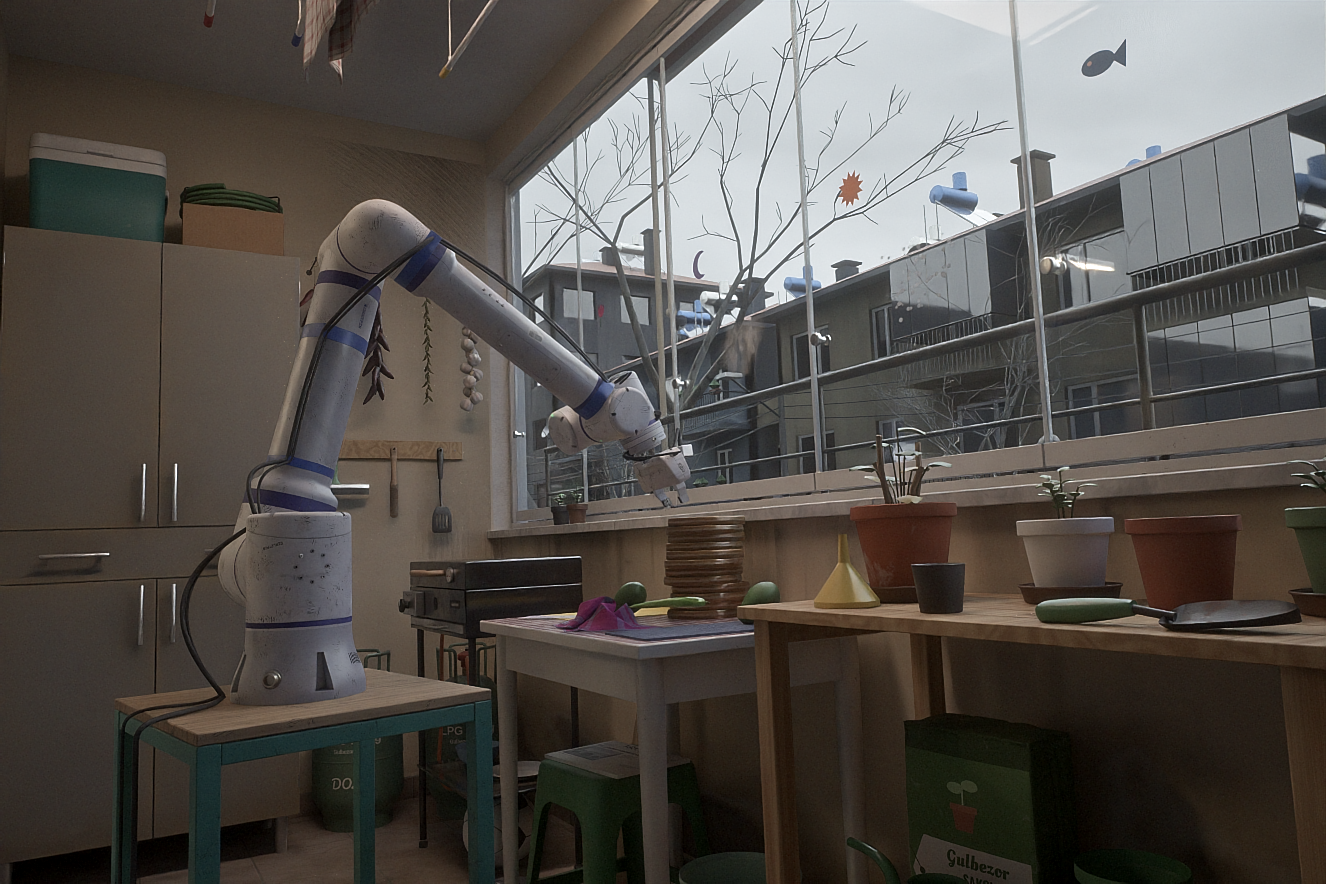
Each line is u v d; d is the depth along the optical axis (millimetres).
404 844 2932
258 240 3060
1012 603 1378
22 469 2623
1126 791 1411
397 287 3668
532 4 2937
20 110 3097
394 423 3604
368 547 3505
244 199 3072
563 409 1983
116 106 3241
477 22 2293
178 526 2804
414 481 3619
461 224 3831
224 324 2926
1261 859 1244
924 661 1665
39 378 2666
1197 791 1319
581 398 1844
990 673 1632
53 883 2698
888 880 1380
